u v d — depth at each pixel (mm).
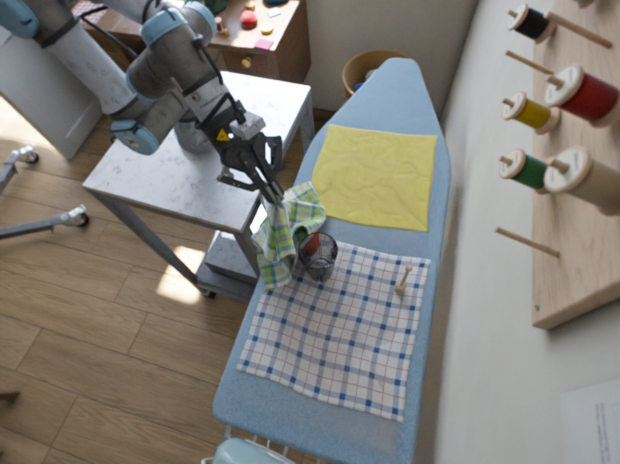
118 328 1589
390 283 697
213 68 495
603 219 243
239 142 524
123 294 1666
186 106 748
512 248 440
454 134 1181
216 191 807
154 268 1717
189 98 504
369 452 567
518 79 575
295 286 710
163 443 1358
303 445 580
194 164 851
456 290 681
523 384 336
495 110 684
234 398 621
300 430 590
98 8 601
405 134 874
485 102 794
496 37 831
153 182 835
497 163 590
